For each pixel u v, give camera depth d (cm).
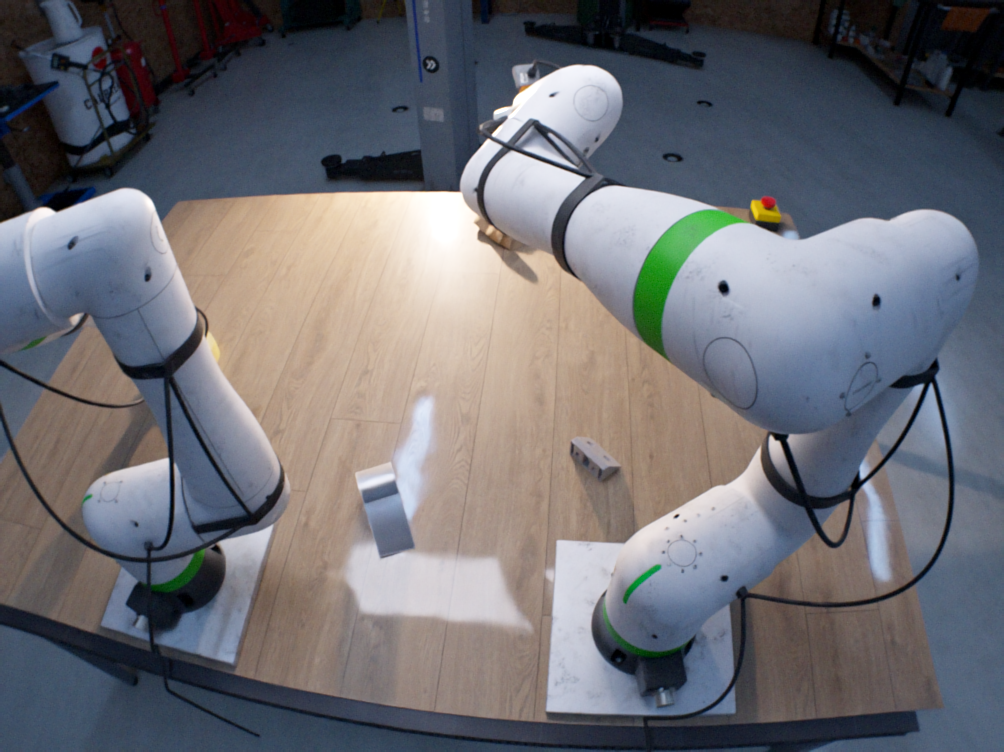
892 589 84.7
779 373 33.6
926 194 319.1
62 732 135.5
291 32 567.0
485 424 111.8
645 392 115.6
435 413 113.8
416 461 106.7
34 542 94.2
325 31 553.7
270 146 366.6
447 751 139.2
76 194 341.7
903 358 35.5
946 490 181.3
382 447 108.9
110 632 83.6
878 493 97.3
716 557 64.6
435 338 127.1
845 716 72.7
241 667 81.4
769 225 149.4
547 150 66.0
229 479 68.8
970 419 201.5
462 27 231.4
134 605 78.8
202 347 60.4
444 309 133.0
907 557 88.2
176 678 80.9
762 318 34.4
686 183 315.4
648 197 47.0
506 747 139.7
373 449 108.7
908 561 87.7
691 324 39.1
